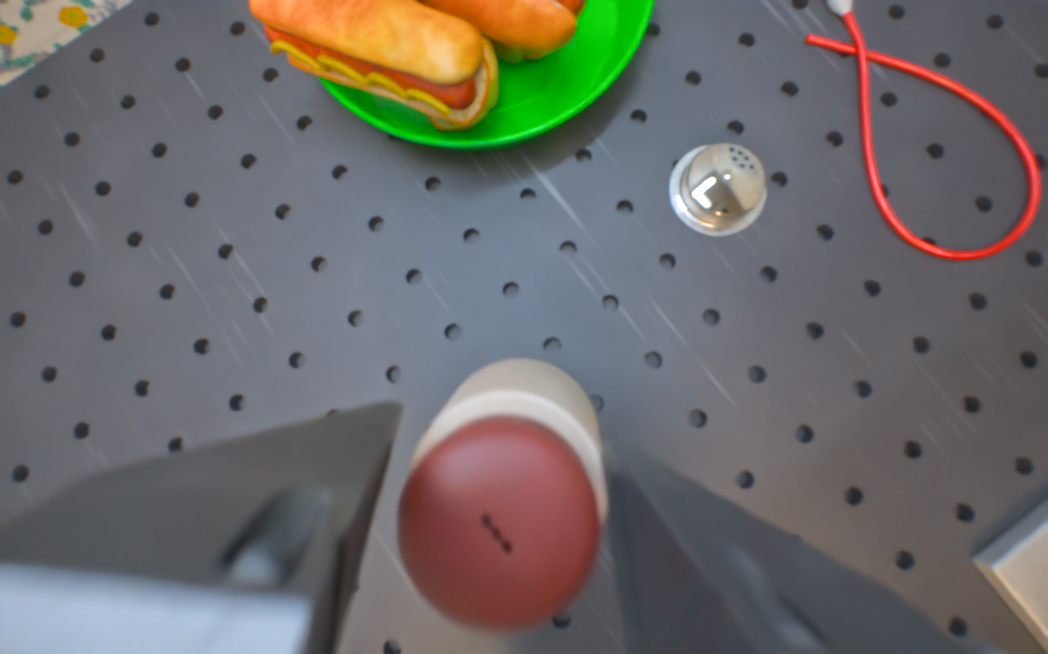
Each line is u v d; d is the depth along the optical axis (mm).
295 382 362
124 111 395
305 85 392
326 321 367
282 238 377
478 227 372
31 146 394
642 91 381
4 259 382
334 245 374
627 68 384
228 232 379
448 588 89
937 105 372
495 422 94
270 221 379
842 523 336
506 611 89
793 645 56
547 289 364
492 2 296
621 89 382
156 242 380
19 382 369
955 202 362
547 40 306
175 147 389
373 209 377
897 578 331
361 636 338
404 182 379
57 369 370
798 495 340
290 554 58
